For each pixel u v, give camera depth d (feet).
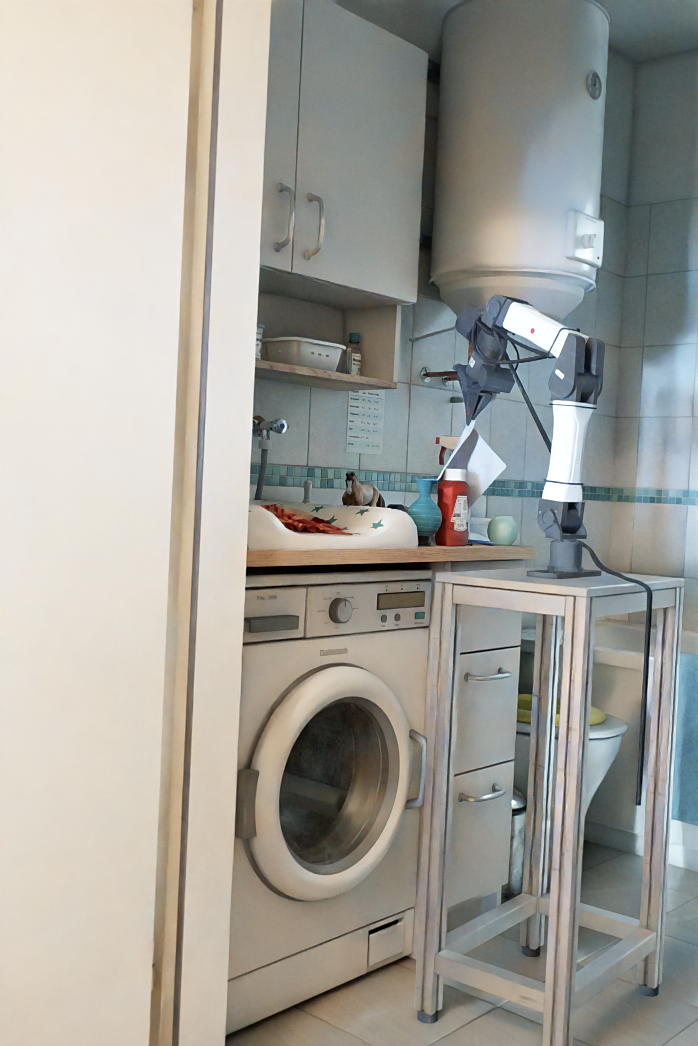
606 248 12.768
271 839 6.520
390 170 8.701
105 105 5.181
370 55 8.455
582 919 7.747
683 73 12.672
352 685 6.970
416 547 7.326
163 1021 5.802
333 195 8.241
